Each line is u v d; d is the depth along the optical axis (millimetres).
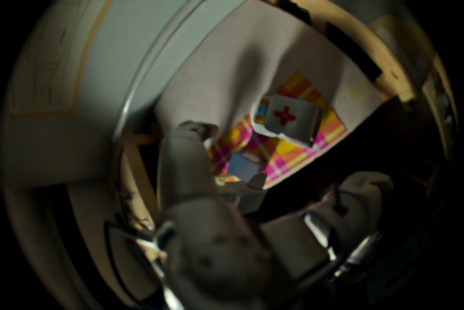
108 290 1785
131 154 708
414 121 476
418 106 406
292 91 384
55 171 499
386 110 686
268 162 444
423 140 402
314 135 334
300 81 367
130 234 69
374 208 61
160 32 393
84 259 1741
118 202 934
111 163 908
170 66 606
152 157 1312
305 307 127
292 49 363
